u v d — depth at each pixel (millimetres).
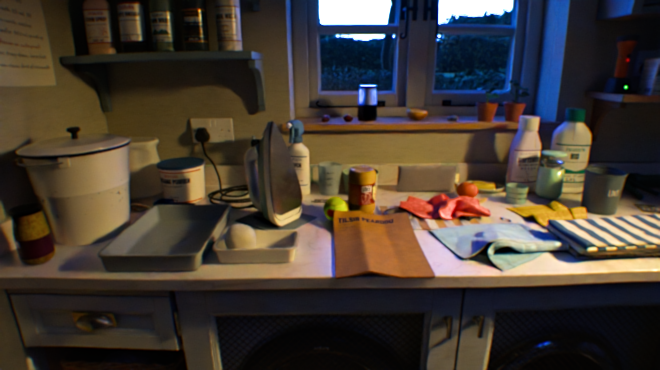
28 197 971
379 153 1396
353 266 802
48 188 856
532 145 1256
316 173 1391
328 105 1518
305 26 1421
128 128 1358
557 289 829
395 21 1464
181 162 1227
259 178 1021
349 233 965
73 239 914
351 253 860
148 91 1321
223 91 1324
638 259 836
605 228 900
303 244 928
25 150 849
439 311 841
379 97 1526
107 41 1141
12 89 921
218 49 1161
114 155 917
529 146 1256
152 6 1105
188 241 944
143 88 1317
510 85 1518
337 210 1026
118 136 980
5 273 792
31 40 979
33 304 828
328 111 1516
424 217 1074
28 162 840
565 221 948
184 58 1092
